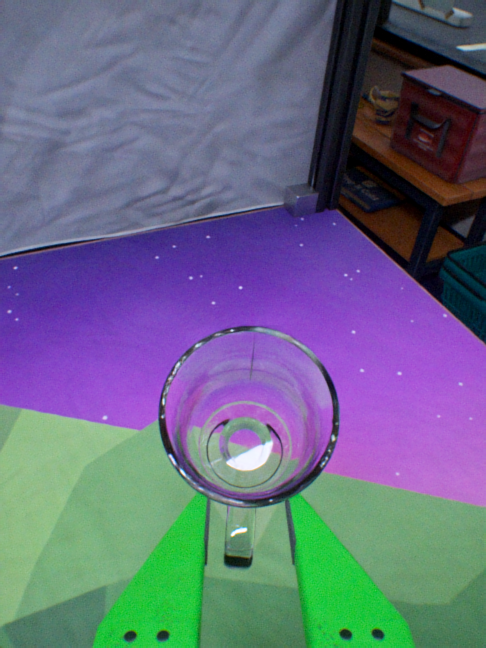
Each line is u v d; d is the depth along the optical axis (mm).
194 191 815
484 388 627
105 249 773
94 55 638
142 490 500
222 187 834
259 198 877
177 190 799
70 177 720
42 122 664
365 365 640
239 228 839
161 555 227
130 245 785
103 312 675
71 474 507
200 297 710
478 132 1620
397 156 1856
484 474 540
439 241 2025
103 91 667
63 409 561
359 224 2377
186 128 746
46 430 541
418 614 437
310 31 736
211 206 847
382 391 612
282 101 786
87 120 681
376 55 2342
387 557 470
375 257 807
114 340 640
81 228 773
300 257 793
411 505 509
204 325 671
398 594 448
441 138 1699
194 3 653
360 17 707
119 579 441
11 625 410
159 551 229
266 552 466
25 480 499
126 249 777
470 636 428
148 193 781
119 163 733
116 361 616
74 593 430
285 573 454
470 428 582
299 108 803
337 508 501
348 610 201
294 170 868
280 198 893
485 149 1691
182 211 826
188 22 663
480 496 521
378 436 565
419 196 1799
